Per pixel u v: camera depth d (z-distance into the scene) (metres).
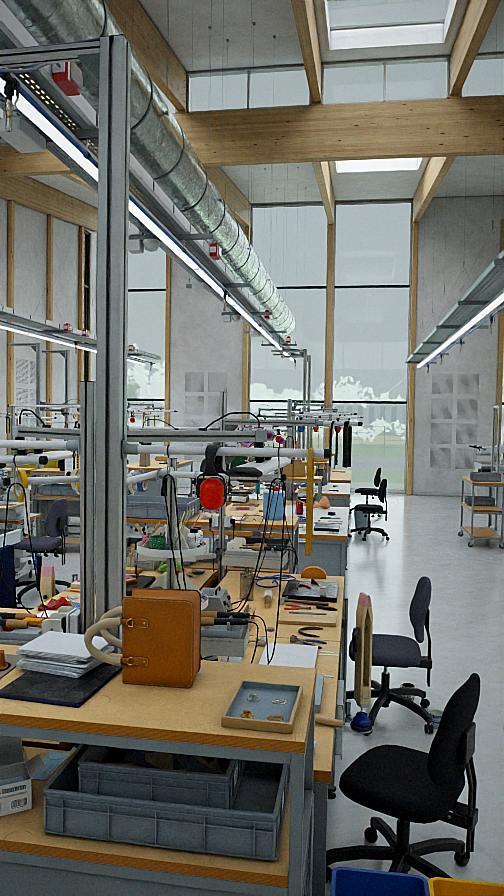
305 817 1.847
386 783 2.524
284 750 1.547
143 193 4.427
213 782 1.681
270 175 13.831
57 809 1.699
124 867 1.627
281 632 3.376
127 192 2.205
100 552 2.212
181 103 10.173
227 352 17.141
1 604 4.503
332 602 3.942
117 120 2.139
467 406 16.253
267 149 10.245
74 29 3.507
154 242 5.409
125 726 1.608
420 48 9.557
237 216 15.333
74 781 1.875
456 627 5.974
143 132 4.753
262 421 4.450
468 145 9.773
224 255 8.177
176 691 1.816
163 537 3.264
